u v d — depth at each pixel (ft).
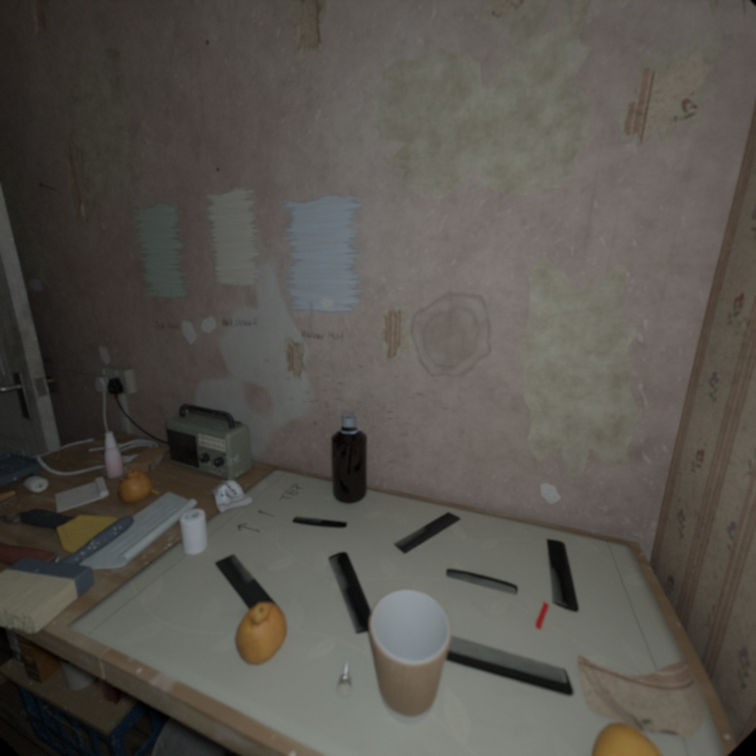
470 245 2.496
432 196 2.514
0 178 4.063
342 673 1.608
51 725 3.265
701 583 1.922
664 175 2.057
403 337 2.809
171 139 3.174
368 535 2.500
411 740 1.381
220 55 2.847
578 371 2.424
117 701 2.839
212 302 3.406
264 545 2.392
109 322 3.970
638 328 2.252
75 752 3.381
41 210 3.950
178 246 3.403
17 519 2.629
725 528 1.769
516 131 2.258
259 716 1.453
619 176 2.127
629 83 2.030
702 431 2.026
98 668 1.715
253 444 3.609
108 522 2.587
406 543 2.421
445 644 1.373
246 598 1.971
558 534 2.529
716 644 1.764
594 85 2.083
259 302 3.217
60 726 3.170
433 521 2.649
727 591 1.719
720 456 1.852
